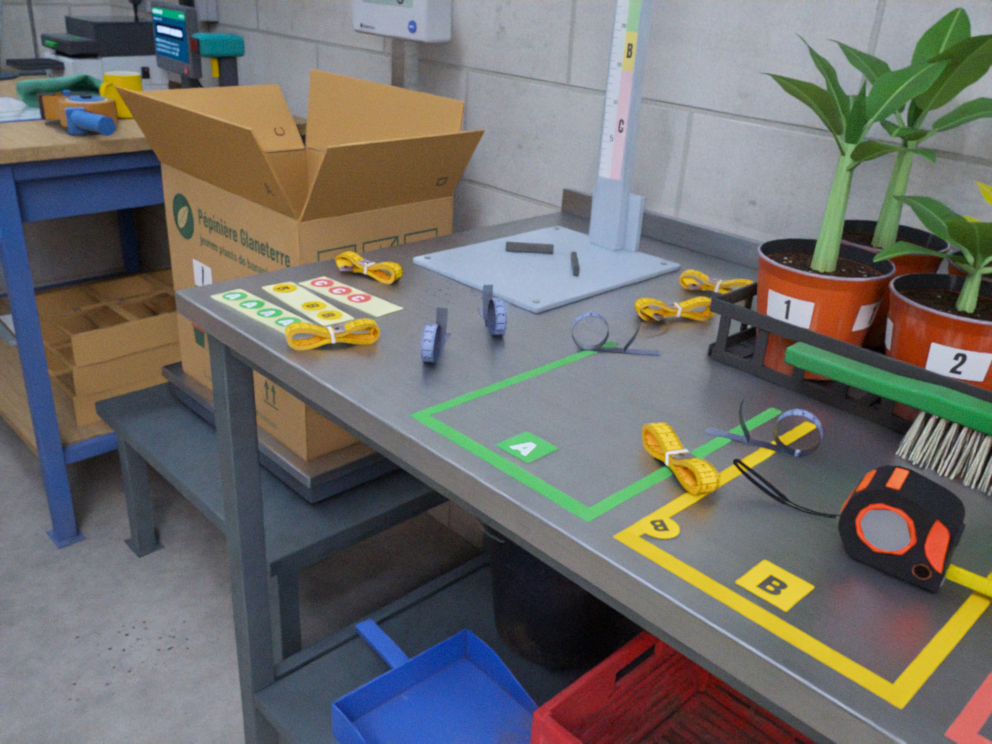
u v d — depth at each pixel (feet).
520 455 2.483
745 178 4.228
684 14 4.237
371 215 4.674
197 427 5.737
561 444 2.556
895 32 3.569
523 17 4.976
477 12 5.224
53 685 5.215
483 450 2.497
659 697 4.157
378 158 4.329
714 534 2.187
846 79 3.759
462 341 3.207
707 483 2.291
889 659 1.816
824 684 1.741
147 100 4.757
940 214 2.839
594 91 4.748
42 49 8.590
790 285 2.910
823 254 2.987
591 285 3.773
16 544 6.399
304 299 3.486
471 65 5.375
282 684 4.374
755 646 1.829
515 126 5.240
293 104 6.918
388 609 4.924
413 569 6.390
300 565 4.823
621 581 2.053
